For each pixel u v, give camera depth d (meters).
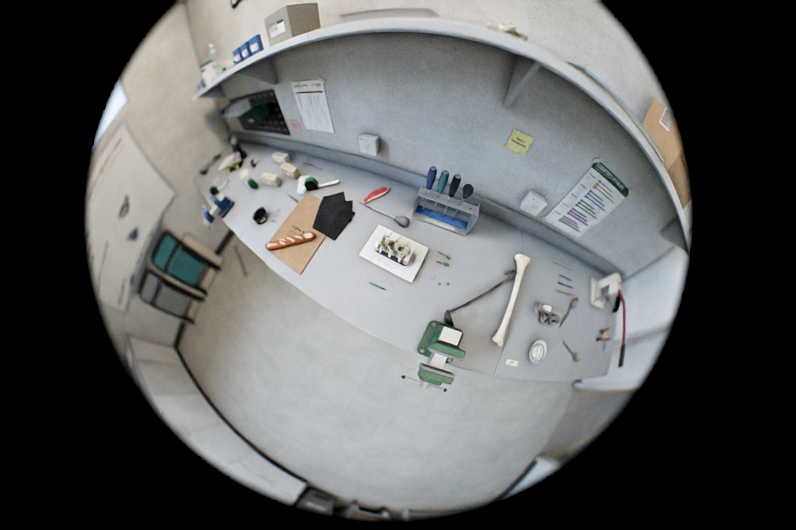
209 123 0.974
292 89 0.636
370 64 0.446
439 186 0.585
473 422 0.706
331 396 0.914
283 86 0.633
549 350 0.386
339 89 0.571
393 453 0.571
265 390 0.843
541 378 0.326
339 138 0.806
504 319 0.475
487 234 0.687
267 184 0.870
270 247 0.638
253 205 0.797
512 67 0.278
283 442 0.506
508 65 0.280
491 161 0.550
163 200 0.730
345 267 0.627
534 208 0.550
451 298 0.557
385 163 0.808
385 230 0.692
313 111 0.712
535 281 0.557
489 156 0.540
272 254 0.649
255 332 1.156
